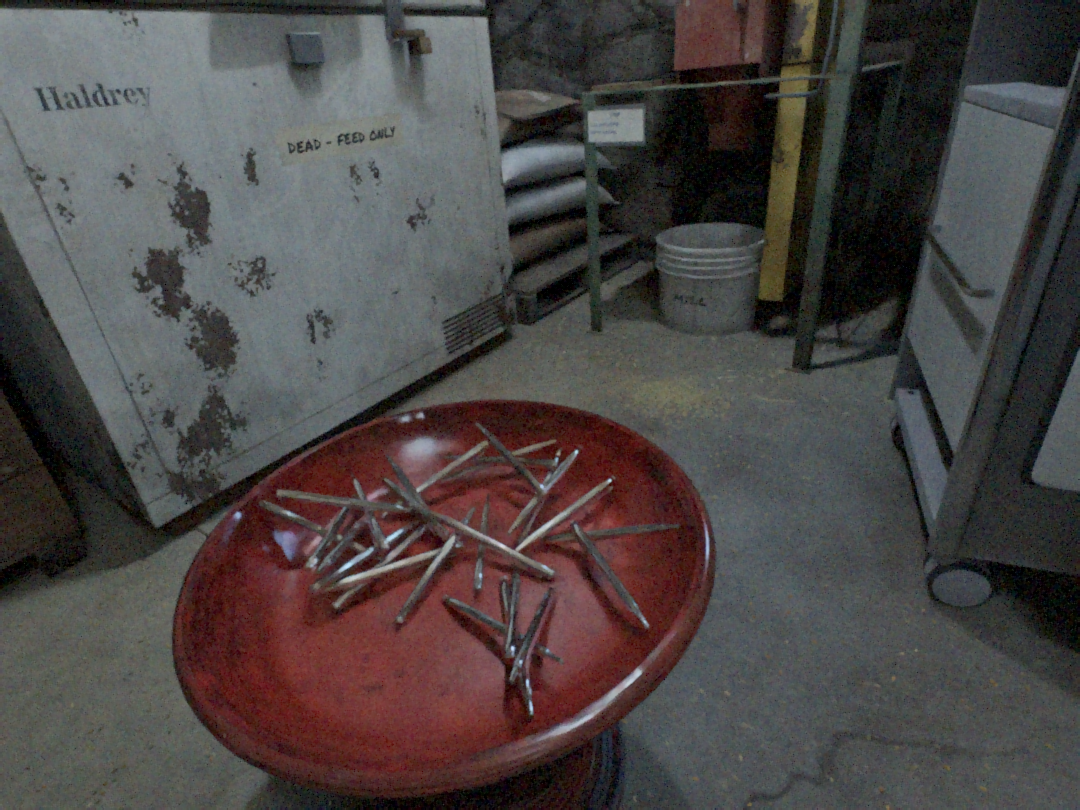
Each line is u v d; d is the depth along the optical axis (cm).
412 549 57.0
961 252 78.9
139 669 82.3
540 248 198.0
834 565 88.1
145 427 96.8
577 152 200.7
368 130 118.0
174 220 93.4
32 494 95.0
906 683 71.0
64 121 79.9
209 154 95.4
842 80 113.3
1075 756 62.4
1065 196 54.8
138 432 96.0
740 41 128.2
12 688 81.3
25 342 99.7
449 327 149.4
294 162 107.1
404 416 68.2
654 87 136.0
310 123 107.9
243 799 65.7
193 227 95.8
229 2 93.2
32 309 87.6
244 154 99.8
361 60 113.4
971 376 69.9
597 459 62.8
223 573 50.2
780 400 130.5
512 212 181.6
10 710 78.3
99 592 96.3
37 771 70.6
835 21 113.7
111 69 82.7
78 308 85.8
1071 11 78.2
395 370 137.9
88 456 109.1
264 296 108.1
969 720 66.6
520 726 39.3
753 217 178.5
